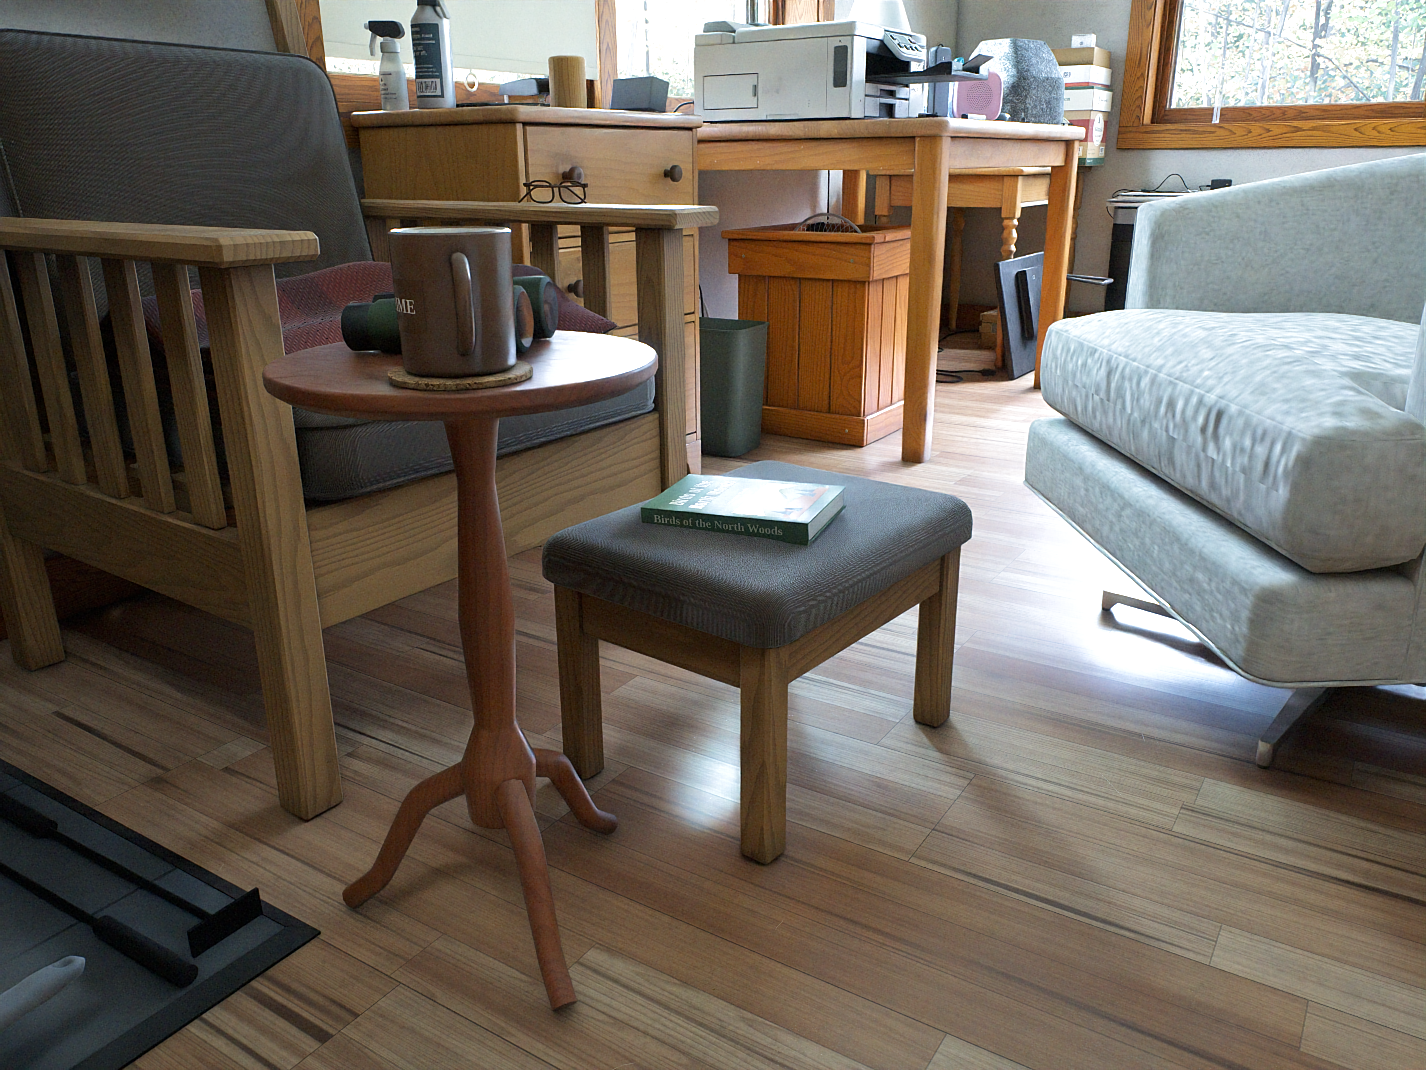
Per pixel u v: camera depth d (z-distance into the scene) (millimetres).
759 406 2637
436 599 1766
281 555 1085
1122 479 1397
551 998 895
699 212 1462
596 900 1044
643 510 1176
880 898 1043
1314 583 1051
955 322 4447
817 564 1070
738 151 2580
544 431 1337
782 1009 908
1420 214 1550
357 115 1942
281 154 1633
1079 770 1258
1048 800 1200
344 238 1719
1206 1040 873
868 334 2631
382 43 1908
